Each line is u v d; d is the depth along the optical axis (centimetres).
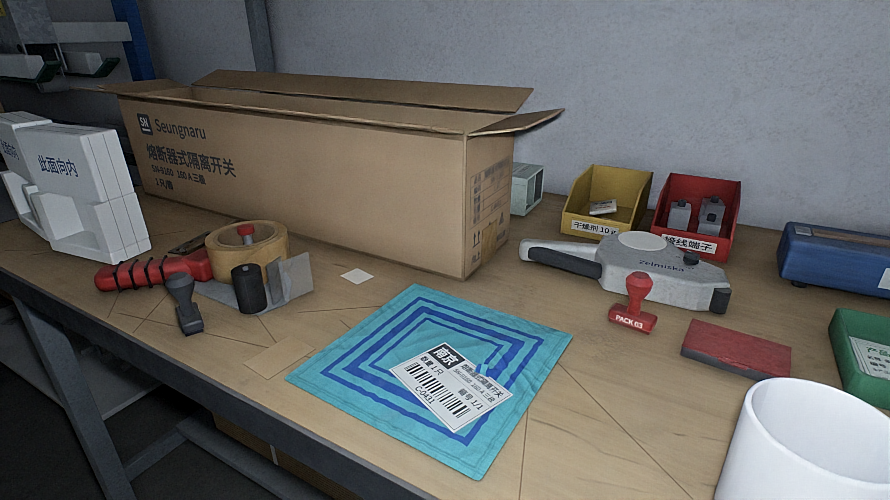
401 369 45.6
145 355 49.8
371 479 36.0
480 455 36.6
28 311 81.2
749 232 75.5
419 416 40.3
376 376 44.9
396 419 40.0
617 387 43.5
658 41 75.4
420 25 94.9
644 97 79.4
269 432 41.8
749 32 69.2
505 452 37.0
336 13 103.9
